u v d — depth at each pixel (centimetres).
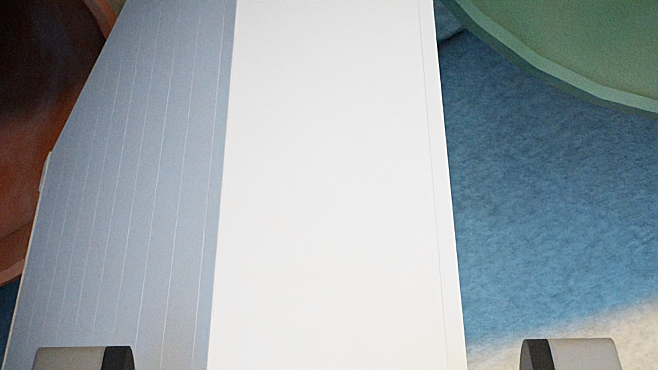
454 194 58.0
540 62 38.9
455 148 59.7
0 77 52.1
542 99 60.0
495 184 57.7
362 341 14.0
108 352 12.8
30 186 49.5
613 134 57.5
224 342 13.1
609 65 41.0
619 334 51.1
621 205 55.0
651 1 44.1
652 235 53.6
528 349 13.0
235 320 13.3
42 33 50.0
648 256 53.0
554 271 53.9
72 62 48.4
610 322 51.6
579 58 40.4
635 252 53.3
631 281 52.5
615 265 53.2
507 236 55.7
